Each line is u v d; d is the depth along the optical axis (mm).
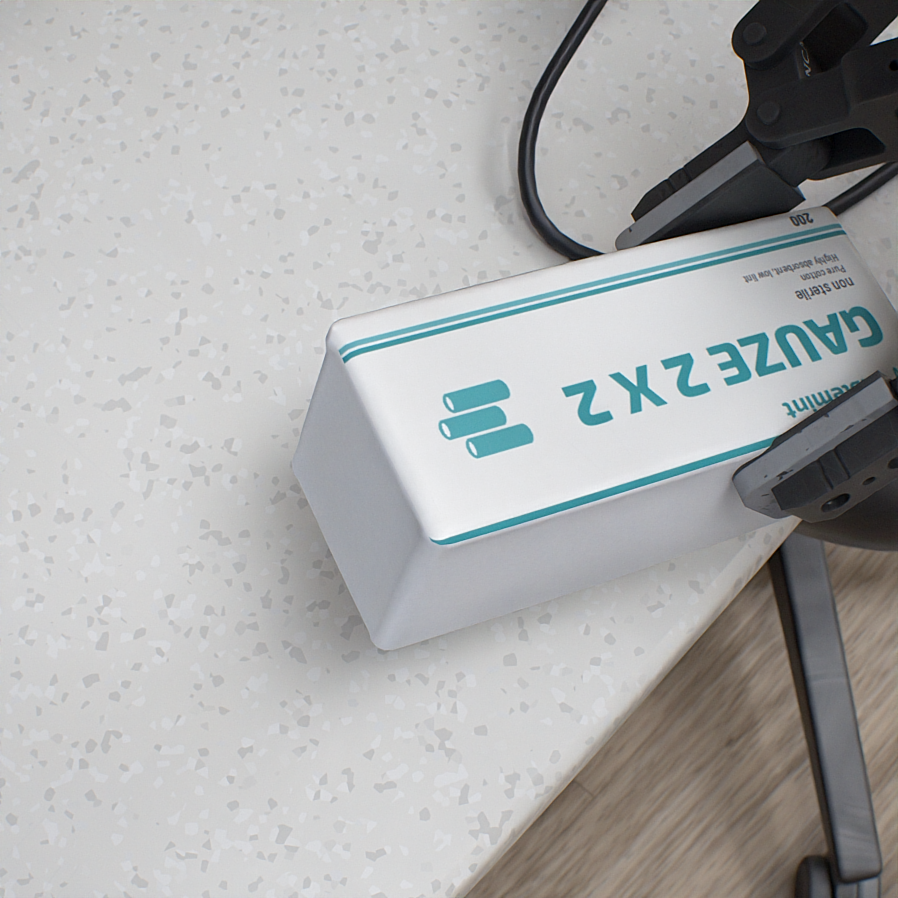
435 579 323
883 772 1206
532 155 451
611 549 346
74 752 408
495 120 467
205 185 461
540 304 338
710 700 1225
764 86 356
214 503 430
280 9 481
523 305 337
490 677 414
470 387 324
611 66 474
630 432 327
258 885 397
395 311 330
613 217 457
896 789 1201
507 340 332
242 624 419
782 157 352
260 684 414
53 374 442
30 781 405
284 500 430
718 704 1224
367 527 333
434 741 409
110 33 478
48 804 403
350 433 329
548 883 1181
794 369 344
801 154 353
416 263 452
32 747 408
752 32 353
